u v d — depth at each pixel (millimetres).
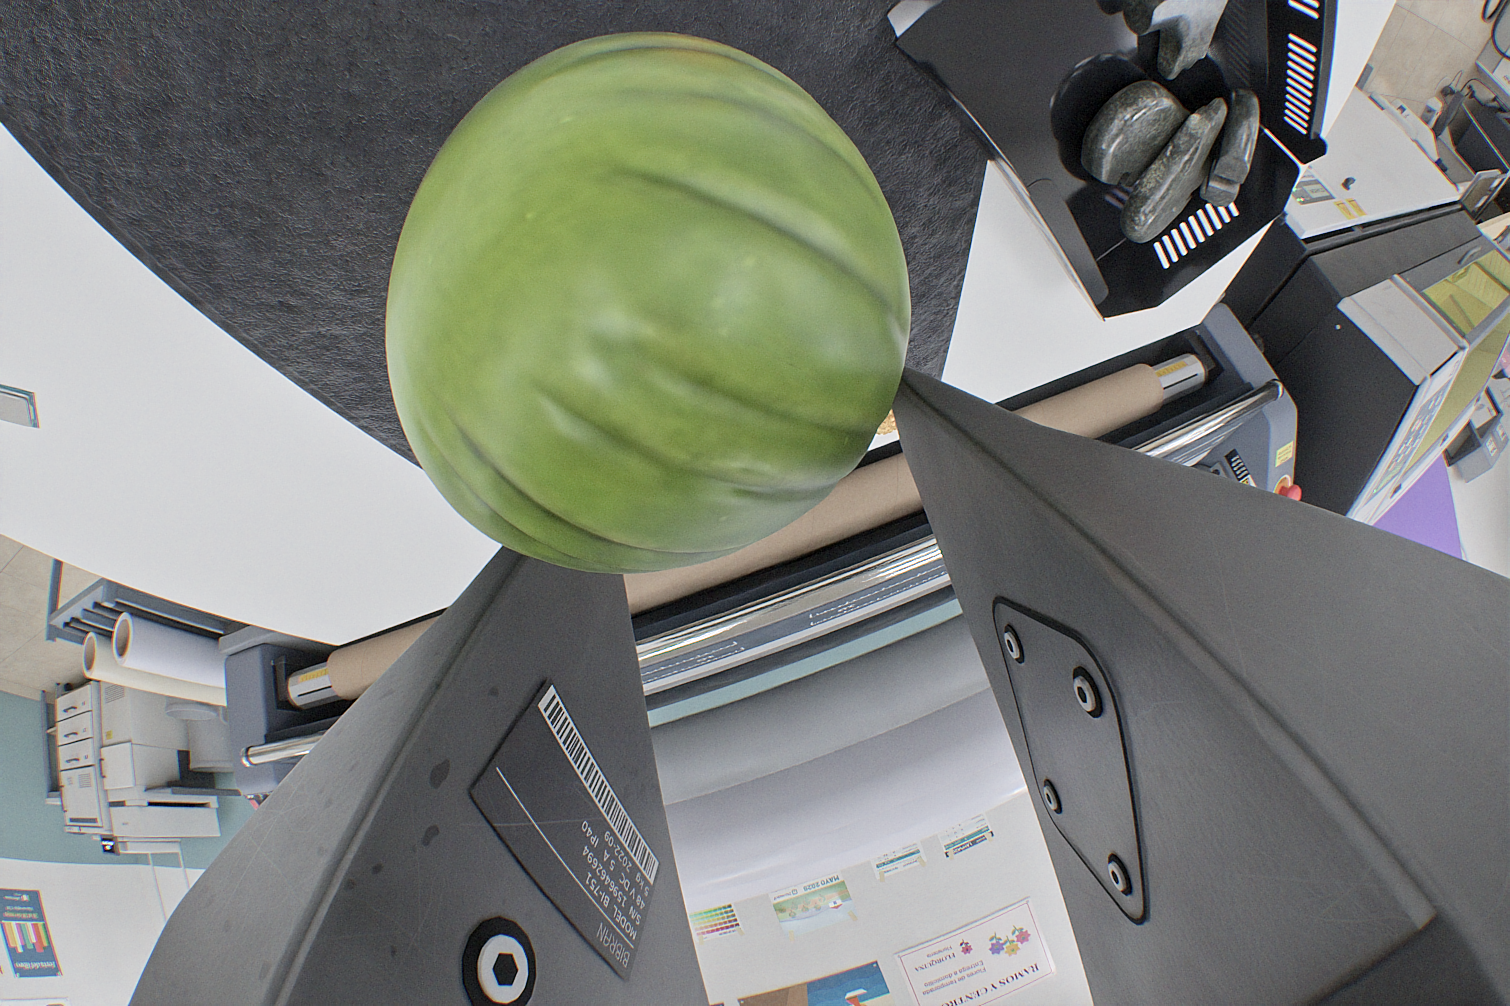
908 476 751
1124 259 413
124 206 121
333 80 140
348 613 539
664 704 1171
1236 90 245
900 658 833
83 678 1690
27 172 74
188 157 127
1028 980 1590
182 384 211
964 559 57
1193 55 218
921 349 467
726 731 803
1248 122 241
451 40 151
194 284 171
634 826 54
